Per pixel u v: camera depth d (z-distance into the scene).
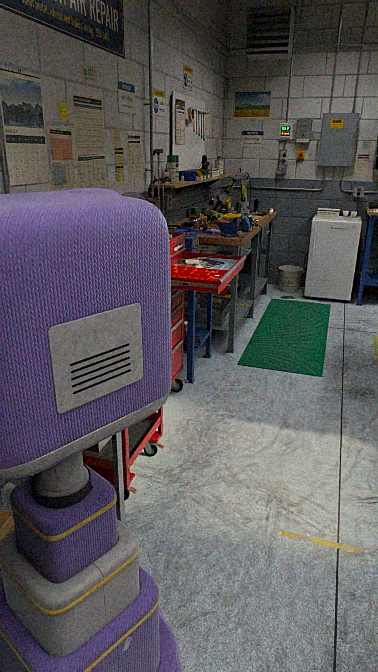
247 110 5.055
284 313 4.631
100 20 2.514
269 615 1.634
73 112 2.384
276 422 2.791
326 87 4.762
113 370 0.846
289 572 1.802
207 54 4.343
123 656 1.133
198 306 4.154
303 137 4.923
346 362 3.597
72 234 0.725
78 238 0.733
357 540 1.955
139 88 3.074
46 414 0.766
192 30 3.888
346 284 4.889
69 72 2.312
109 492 1.068
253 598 1.695
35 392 0.740
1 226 0.652
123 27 2.763
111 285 0.798
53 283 0.715
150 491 2.214
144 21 3.022
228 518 2.060
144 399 0.932
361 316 4.602
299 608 1.661
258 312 4.666
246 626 1.595
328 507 2.133
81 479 1.050
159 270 0.876
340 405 2.989
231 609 1.653
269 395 3.096
